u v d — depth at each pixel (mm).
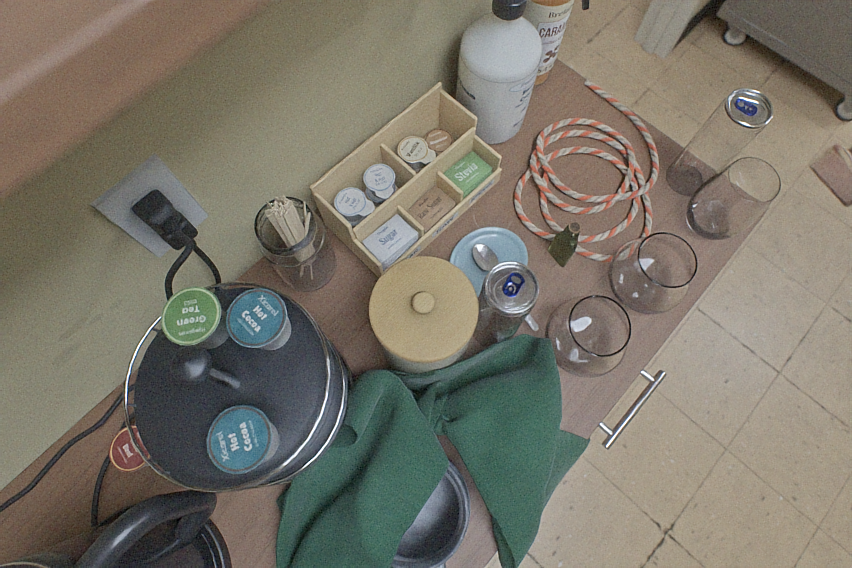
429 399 550
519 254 678
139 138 418
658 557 1362
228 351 453
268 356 451
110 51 114
